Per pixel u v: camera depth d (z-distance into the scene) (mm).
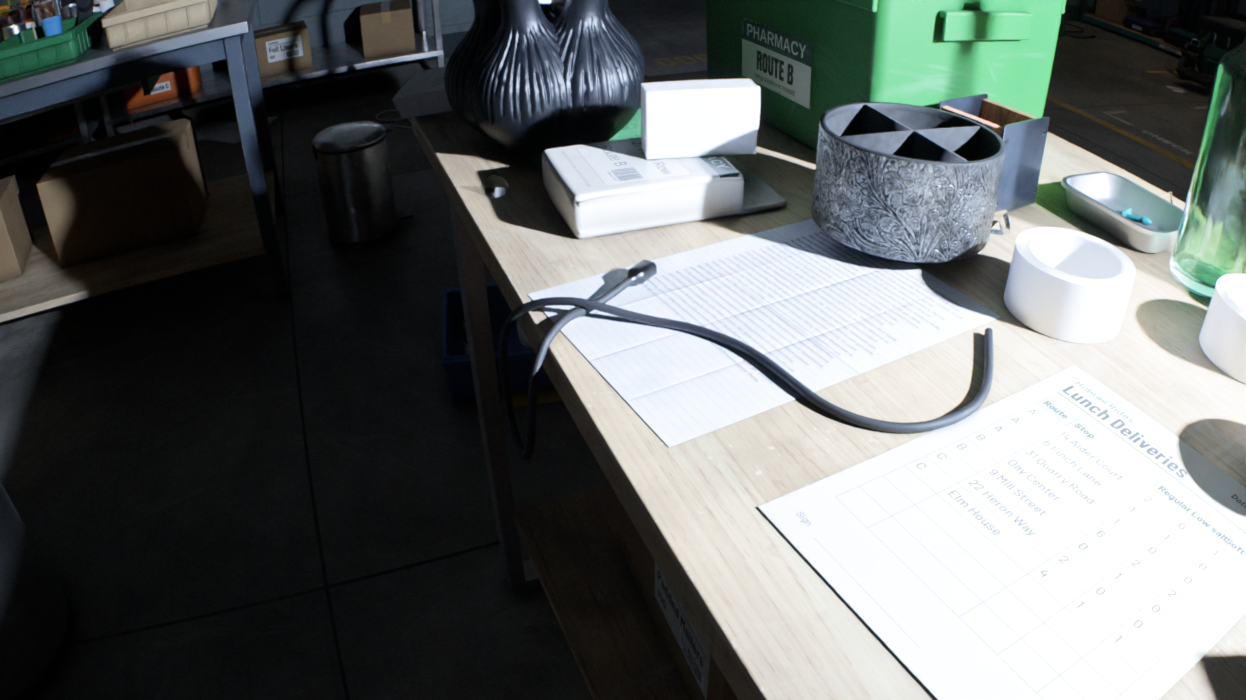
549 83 821
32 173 3744
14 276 2267
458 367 1928
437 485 1766
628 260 695
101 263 2312
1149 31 6004
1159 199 756
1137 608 375
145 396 2036
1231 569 388
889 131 707
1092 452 479
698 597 404
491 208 789
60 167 2244
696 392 541
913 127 746
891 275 669
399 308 2389
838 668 363
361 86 4483
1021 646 364
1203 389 532
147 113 3784
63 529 1606
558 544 1353
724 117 756
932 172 614
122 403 2009
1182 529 418
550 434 1908
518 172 866
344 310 2386
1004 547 419
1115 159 3503
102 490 1722
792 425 512
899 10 736
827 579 407
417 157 3438
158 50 1897
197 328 2322
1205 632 355
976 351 577
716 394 539
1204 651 346
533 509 1422
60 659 1296
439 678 1356
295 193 3167
